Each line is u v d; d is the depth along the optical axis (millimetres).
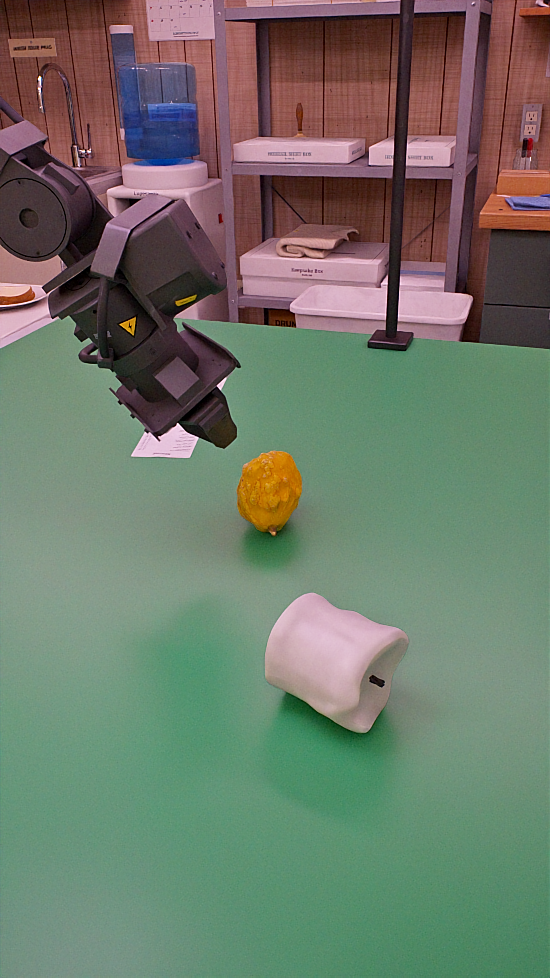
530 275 2185
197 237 587
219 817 475
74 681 581
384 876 439
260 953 403
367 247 2804
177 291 581
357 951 403
